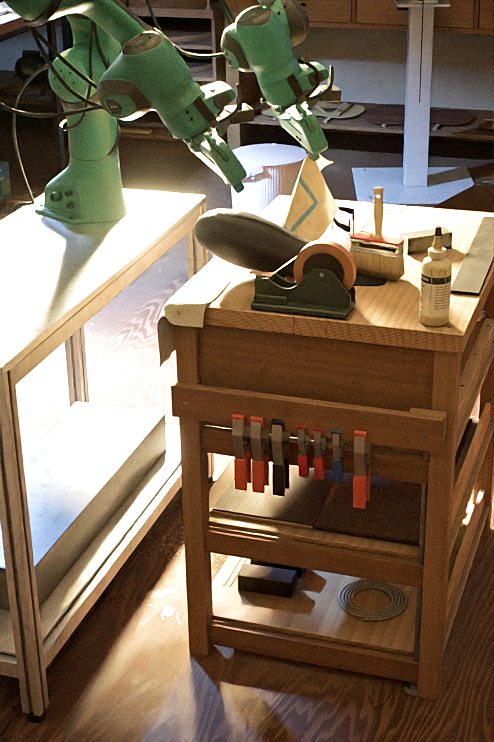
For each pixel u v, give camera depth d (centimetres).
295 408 232.0
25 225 288.3
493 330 283.2
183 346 241.0
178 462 316.4
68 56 270.4
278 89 245.8
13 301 246.1
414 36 545.1
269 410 233.9
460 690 258.6
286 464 240.1
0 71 707.4
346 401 236.1
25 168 615.0
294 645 263.0
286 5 250.2
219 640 268.8
